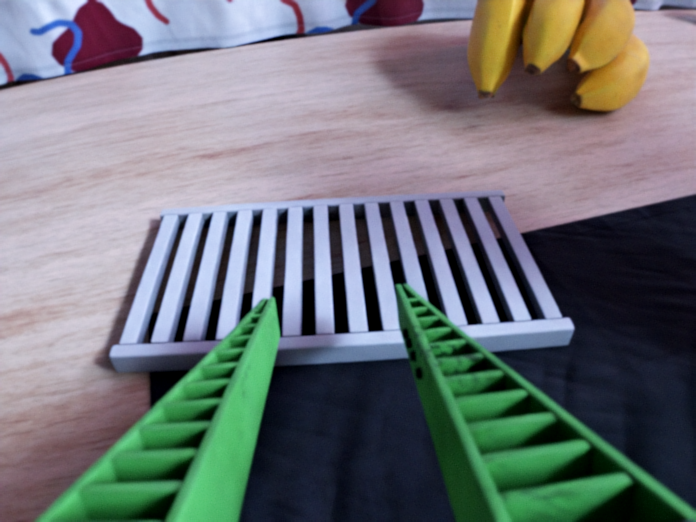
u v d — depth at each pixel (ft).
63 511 0.215
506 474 0.226
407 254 0.734
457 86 1.281
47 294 0.741
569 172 0.958
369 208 0.826
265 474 0.521
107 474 0.250
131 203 0.920
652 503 0.186
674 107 1.187
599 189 0.912
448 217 0.801
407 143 1.056
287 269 0.717
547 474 0.227
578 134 1.076
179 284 0.699
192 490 0.225
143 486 0.229
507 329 0.619
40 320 0.700
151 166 1.021
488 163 0.988
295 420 0.570
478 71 1.091
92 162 1.047
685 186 0.916
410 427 0.559
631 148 1.028
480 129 1.097
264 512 0.490
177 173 0.995
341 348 0.612
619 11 1.086
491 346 0.626
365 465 0.526
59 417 0.577
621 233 0.807
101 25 1.474
